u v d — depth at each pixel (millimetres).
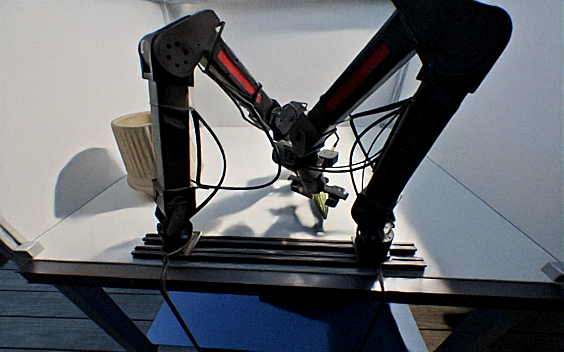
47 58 525
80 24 603
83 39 612
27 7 484
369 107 1162
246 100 420
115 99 724
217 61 347
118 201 633
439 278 403
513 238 480
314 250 457
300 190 556
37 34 504
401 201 607
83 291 568
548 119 449
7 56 452
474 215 550
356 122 1212
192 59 304
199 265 434
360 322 907
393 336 860
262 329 891
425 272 411
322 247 450
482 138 607
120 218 566
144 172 582
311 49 1030
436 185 676
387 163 306
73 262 450
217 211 584
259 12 964
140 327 1113
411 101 254
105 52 683
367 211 352
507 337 1044
